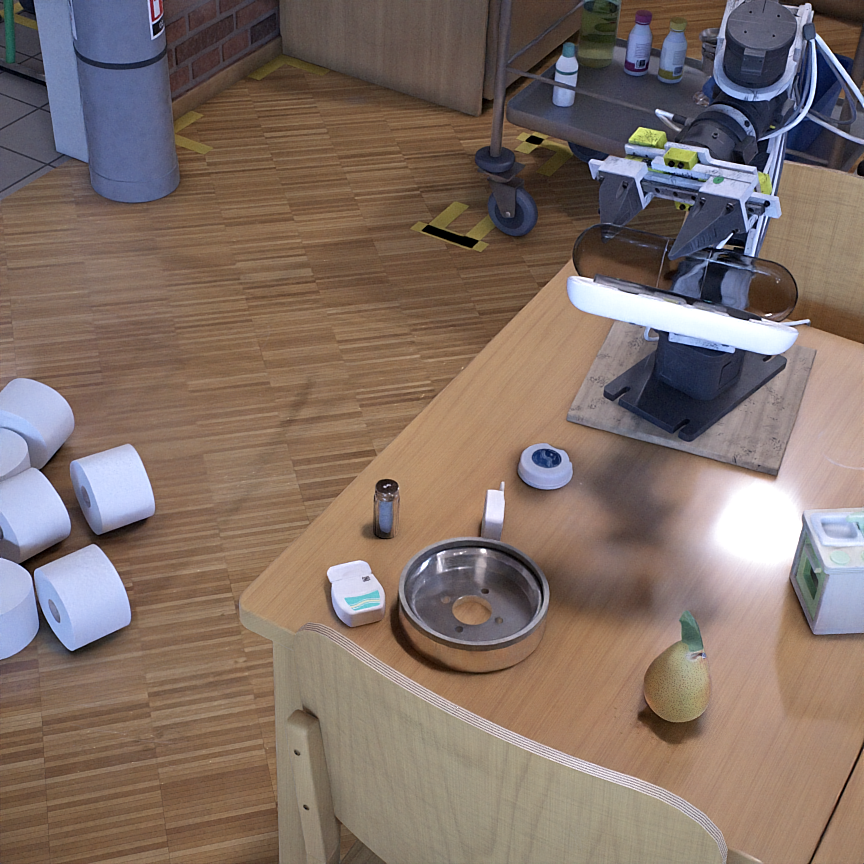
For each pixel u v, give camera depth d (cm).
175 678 240.1
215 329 313.6
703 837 120.3
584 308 132.5
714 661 148.1
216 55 388.1
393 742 132.8
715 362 173.2
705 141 139.3
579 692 144.1
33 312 315.1
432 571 153.4
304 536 159.1
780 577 157.6
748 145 139.9
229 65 394.7
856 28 440.0
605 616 152.0
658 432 173.5
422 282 330.7
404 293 327.1
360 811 149.3
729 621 152.3
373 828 149.4
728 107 141.3
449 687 143.9
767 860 130.8
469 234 346.8
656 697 138.9
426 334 315.7
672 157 138.6
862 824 134.2
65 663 241.6
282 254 336.8
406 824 142.7
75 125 357.8
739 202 133.9
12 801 221.3
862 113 334.5
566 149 379.6
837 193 195.1
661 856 124.2
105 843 216.3
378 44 395.0
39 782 223.9
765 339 131.1
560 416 176.9
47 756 227.6
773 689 145.7
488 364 184.2
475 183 364.8
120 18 322.9
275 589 152.9
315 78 403.2
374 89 400.0
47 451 271.6
